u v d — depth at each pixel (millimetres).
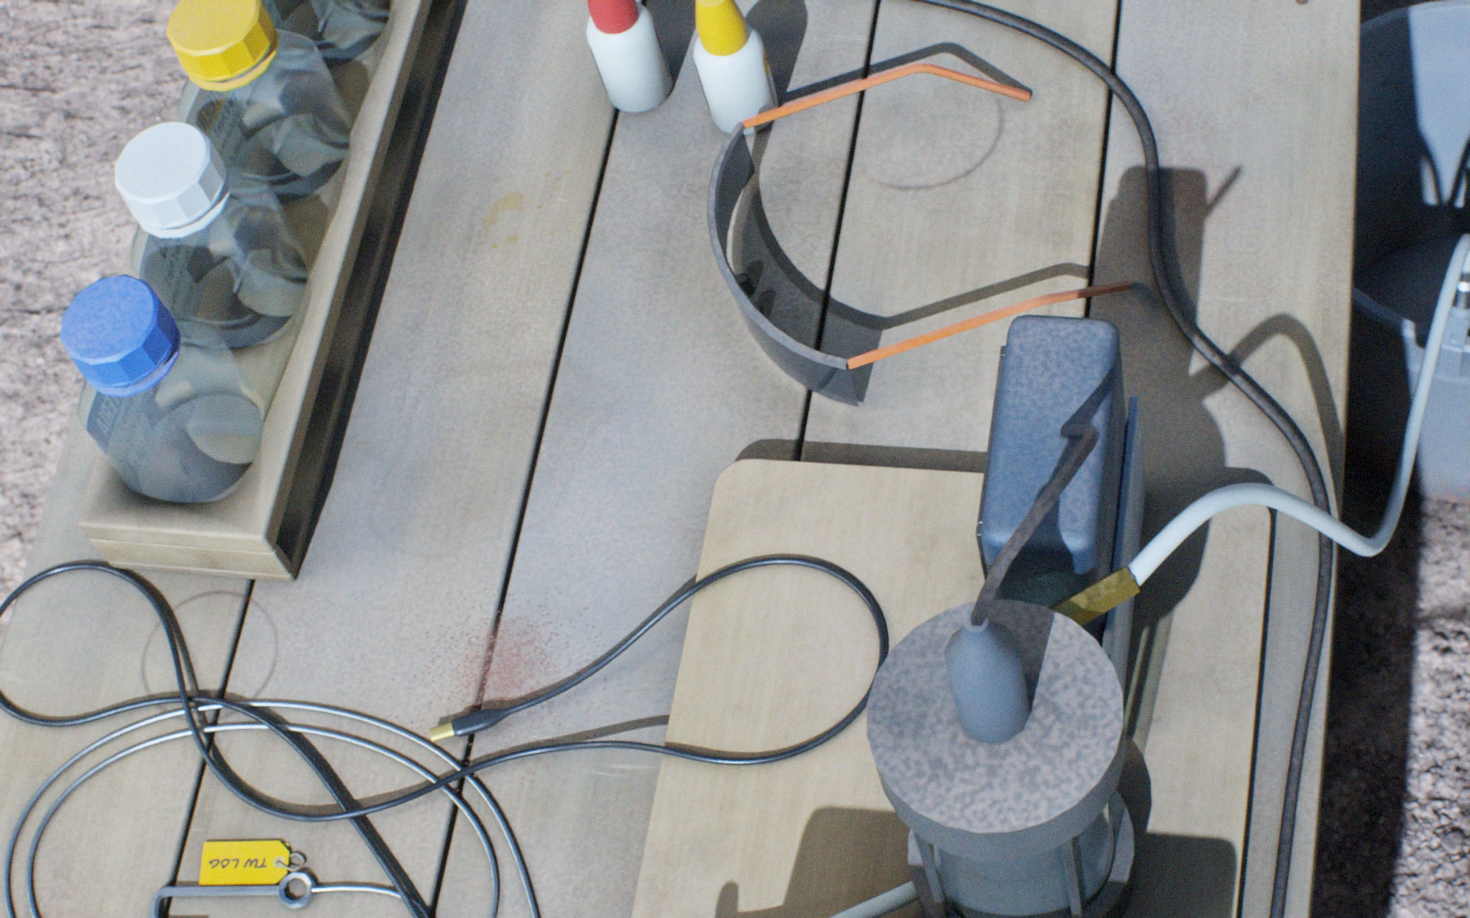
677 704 1057
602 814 1059
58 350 1986
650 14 1197
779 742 1041
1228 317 1123
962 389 1128
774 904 1007
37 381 1975
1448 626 1674
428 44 1269
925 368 1137
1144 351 1122
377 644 1116
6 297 2022
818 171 1199
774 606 1072
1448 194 1750
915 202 1181
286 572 1128
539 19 1275
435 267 1210
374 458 1163
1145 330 1127
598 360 1168
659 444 1141
